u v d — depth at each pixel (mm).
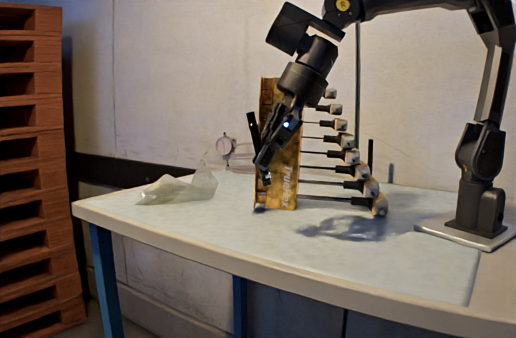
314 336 1299
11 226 1575
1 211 1871
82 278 2190
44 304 1731
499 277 458
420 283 466
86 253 2176
